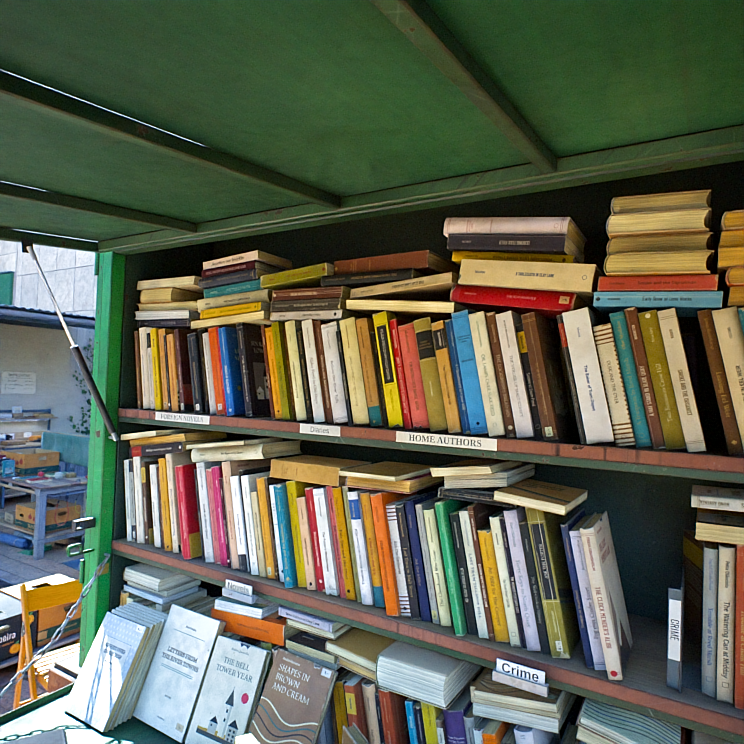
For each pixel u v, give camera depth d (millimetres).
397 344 1038
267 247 1589
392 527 1027
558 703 857
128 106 593
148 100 579
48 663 2677
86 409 9287
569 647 870
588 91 578
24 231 1221
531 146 682
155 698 1219
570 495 922
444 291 1059
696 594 944
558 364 983
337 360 1102
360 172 844
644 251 835
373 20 442
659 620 1034
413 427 1015
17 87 519
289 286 1225
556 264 888
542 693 825
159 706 1205
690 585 974
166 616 1325
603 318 1110
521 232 928
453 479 988
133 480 1427
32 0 407
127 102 583
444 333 980
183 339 1368
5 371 8187
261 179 807
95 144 704
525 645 895
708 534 769
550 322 991
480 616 935
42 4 412
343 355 1096
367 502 1065
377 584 1046
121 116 612
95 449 1420
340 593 1093
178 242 1293
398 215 1367
